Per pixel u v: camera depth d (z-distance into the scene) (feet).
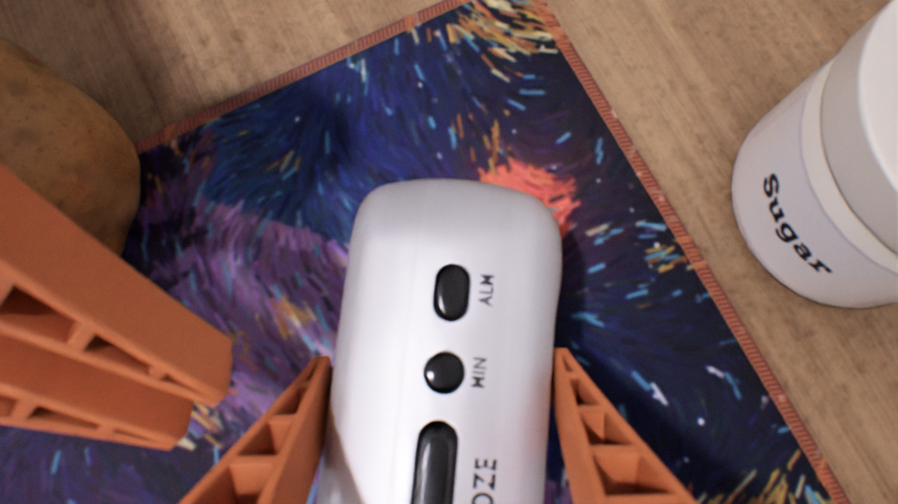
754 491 0.603
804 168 0.526
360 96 0.690
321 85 0.692
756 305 0.648
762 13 0.723
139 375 0.343
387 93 0.691
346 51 0.702
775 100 0.699
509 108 0.688
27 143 0.485
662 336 0.635
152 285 0.365
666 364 0.629
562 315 0.639
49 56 0.703
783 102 0.611
